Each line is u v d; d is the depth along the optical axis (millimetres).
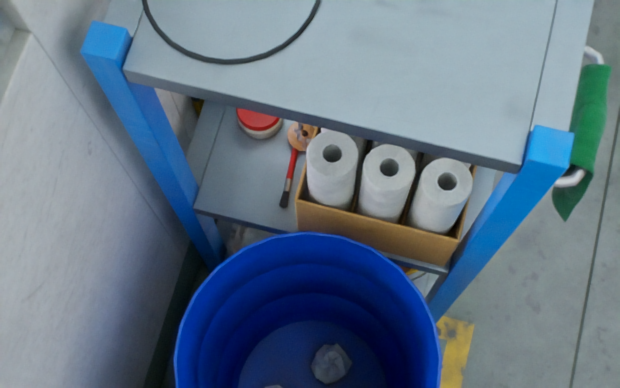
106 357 1261
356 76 820
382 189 1023
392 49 828
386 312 1387
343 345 1711
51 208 909
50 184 890
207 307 1192
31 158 827
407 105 810
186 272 1658
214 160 1307
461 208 1057
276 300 1538
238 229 1628
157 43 834
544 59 824
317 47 830
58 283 986
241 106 837
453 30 833
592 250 1765
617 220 1784
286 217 1278
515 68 820
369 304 1443
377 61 825
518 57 823
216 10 844
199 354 1254
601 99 926
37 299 935
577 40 828
